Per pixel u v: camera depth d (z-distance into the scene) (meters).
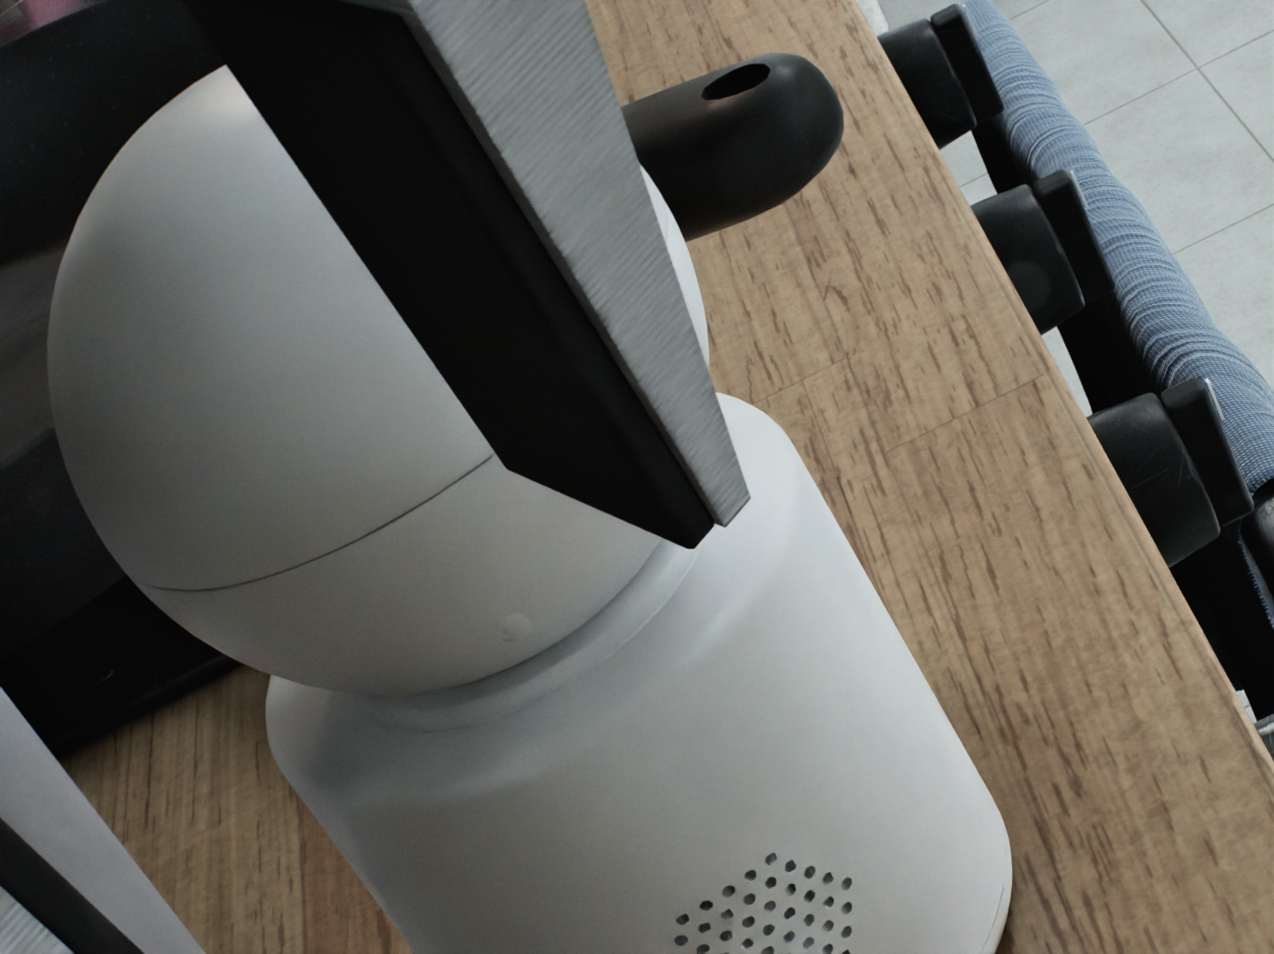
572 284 0.111
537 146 0.106
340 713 0.328
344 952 0.426
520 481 0.282
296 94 0.109
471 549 0.284
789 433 0.488
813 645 0.320
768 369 0.510
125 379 0.279
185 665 0.510
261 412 0.273
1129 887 0.359
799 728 0.318
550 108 0.106
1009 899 0.361
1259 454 0.734
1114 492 0.430
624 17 0.682
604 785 0.305
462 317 0.117
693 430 0.119
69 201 0.717
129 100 0.706
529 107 0.105
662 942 0.320
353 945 0.426
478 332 0.118
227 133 0.281
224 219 0.275
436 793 0.306
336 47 0.102
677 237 0.306
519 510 0.284
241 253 0.273
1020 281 0.693
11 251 0.720
